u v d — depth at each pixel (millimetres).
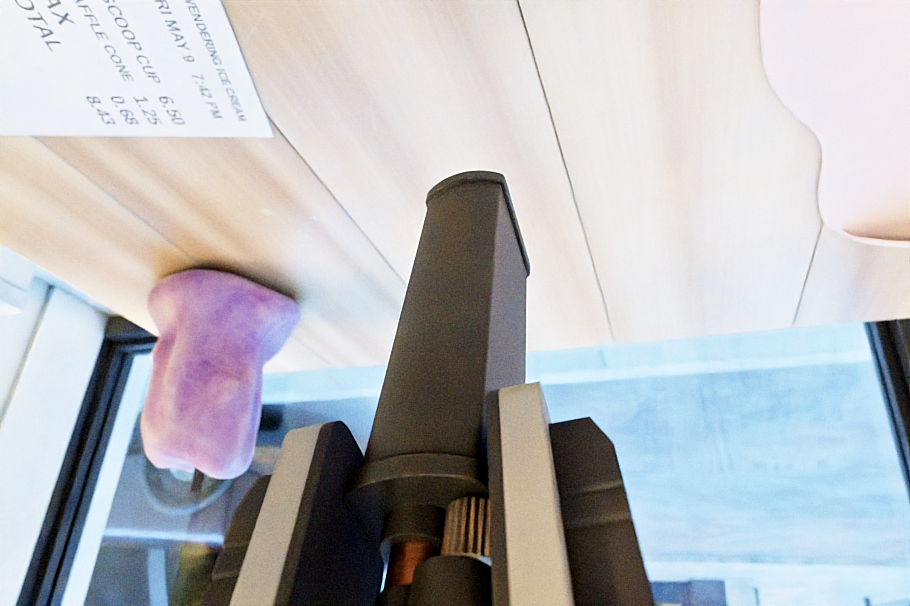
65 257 371
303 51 224
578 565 58
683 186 277
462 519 70
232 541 73
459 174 132
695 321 393
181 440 338
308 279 377
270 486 73
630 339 422
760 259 325
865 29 198
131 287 401
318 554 68
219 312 359
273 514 69
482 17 207
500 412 72
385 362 488
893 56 206
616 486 64
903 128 234
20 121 265
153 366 360
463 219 118
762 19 197
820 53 207
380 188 293
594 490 65
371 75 232
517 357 112
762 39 204
